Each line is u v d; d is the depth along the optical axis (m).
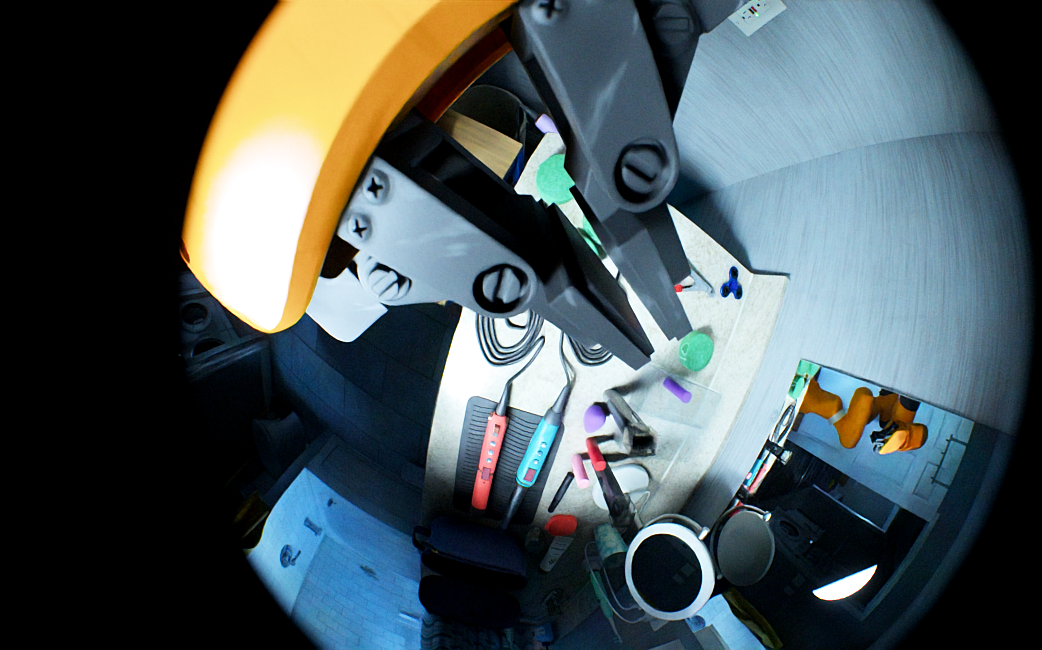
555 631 0.458
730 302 0.525
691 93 0.496
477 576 0.316
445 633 0.316
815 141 0.395
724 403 0.478
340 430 0.859
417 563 0.859
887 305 0.229
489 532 0.387
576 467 0.410
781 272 0.480
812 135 0.387
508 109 0.811
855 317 0.286
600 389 0.448
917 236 0.178
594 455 0.399
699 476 0.443
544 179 0.353
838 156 0.367
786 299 0.446
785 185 0.528
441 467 0.364
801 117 0.366
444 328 1.088
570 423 0.438
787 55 0.255
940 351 0.117
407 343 1.024
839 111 0.277
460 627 0.388
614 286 0.068
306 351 0.746
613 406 0.394
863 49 0.121
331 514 0.555
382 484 0.881
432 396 1.090
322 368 0.806
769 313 0.457
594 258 0.064
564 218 0.057
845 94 0.232
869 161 0.281
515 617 0.273
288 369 0.662
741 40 0.286
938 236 0.133
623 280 0.438
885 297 0.235
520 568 0.343
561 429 0.431
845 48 0.150
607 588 0.450
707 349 0.486
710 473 0.443
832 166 0.384
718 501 0.388
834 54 0.179
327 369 0.824
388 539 0.853
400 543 0.901
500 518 0.409
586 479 0.381
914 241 0.185
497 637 0.429
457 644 0.293
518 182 0.364
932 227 0.145
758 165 0.607
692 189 0.936
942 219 0.122
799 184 0.481
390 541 0.852
